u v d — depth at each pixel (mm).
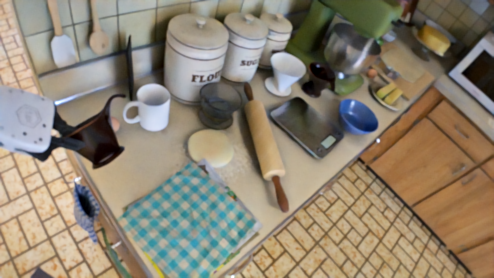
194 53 665
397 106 1103
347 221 1818
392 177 1926
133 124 718
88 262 1269
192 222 604
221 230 611
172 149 706
